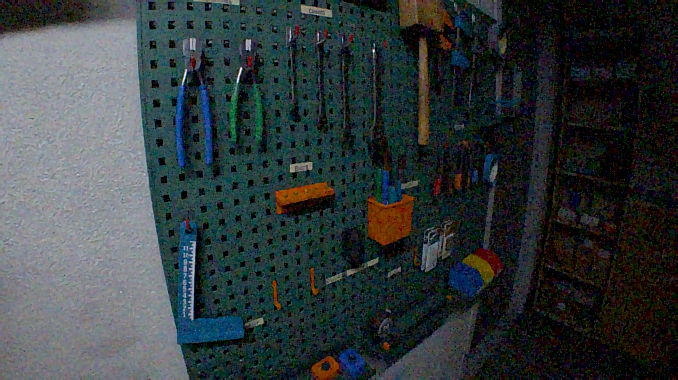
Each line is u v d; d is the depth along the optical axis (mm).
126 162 365
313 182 531
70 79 299
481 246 1023
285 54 456
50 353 322
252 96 438
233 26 399
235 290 477
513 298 1821
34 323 304
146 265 403
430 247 754
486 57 831
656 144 1068
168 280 408
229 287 470
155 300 419
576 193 1528
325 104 517
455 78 703
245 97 453
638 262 1062
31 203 289
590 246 1426
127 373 402
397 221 595
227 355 488
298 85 480
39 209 297
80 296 346
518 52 1274
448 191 748
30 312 300
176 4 347
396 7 574
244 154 448
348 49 509
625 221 1137
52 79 284
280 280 526
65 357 337
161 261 417
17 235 281
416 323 703
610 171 1212
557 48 1447
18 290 287
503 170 1334
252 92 437
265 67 441
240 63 401
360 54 541
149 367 425
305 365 597
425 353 958
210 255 463
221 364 483
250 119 443
